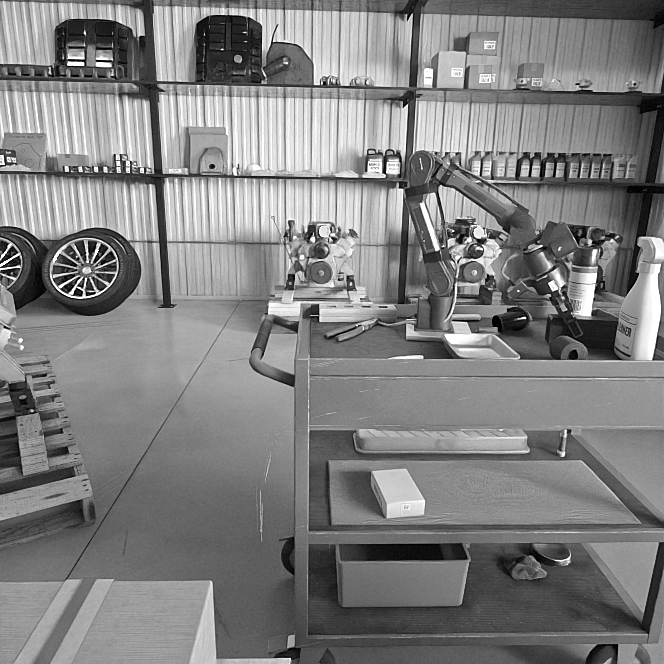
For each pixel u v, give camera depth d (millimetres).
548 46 5132
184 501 2089
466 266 4617
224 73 4887
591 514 1210
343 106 5225
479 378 1051
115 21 4902
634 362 1052
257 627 1503
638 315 1109
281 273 5647
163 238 5146
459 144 5349
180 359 3759
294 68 4651
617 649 1278
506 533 1150
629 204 5547
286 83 4685
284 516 2007
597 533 1157
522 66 4973
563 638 1231
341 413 1063
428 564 1259
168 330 4486
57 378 3358
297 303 4458
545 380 1058
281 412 2919
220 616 1539
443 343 1267
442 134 5313
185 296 5662
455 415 1072
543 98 4918
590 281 1383
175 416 2845
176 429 2696
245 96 5112
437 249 1284
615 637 1235
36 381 2937
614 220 5608
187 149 5286
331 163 5358
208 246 5548
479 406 1069
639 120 5346
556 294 1212
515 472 1383
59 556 1772
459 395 1061
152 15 4677
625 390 1069
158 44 5022
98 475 2262
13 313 1964
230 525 1948
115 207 5407
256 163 5342
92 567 1724
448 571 1267
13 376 2129
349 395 1053
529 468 1404
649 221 5327
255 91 4824
